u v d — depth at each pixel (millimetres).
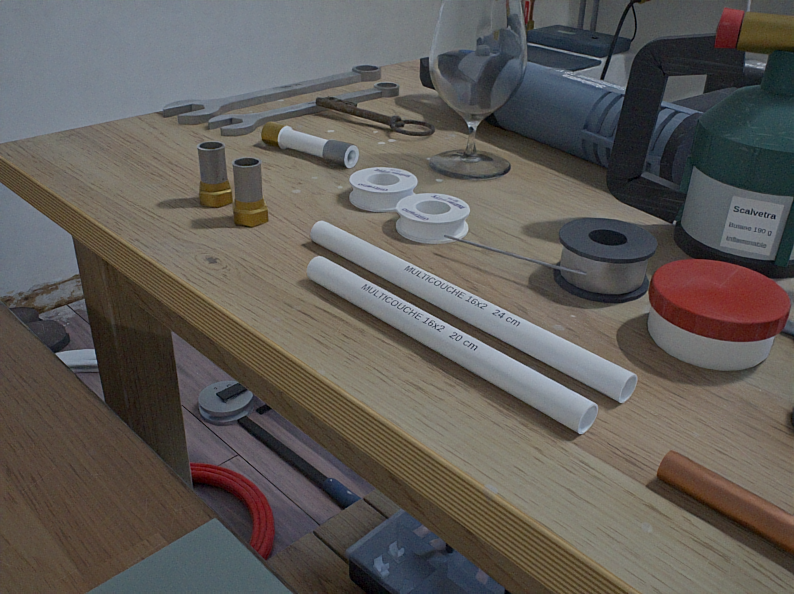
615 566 297
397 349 422
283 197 600
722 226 506
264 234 542
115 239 535
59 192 596
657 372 410
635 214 591
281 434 1671
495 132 754
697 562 300
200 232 542
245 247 523
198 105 778
